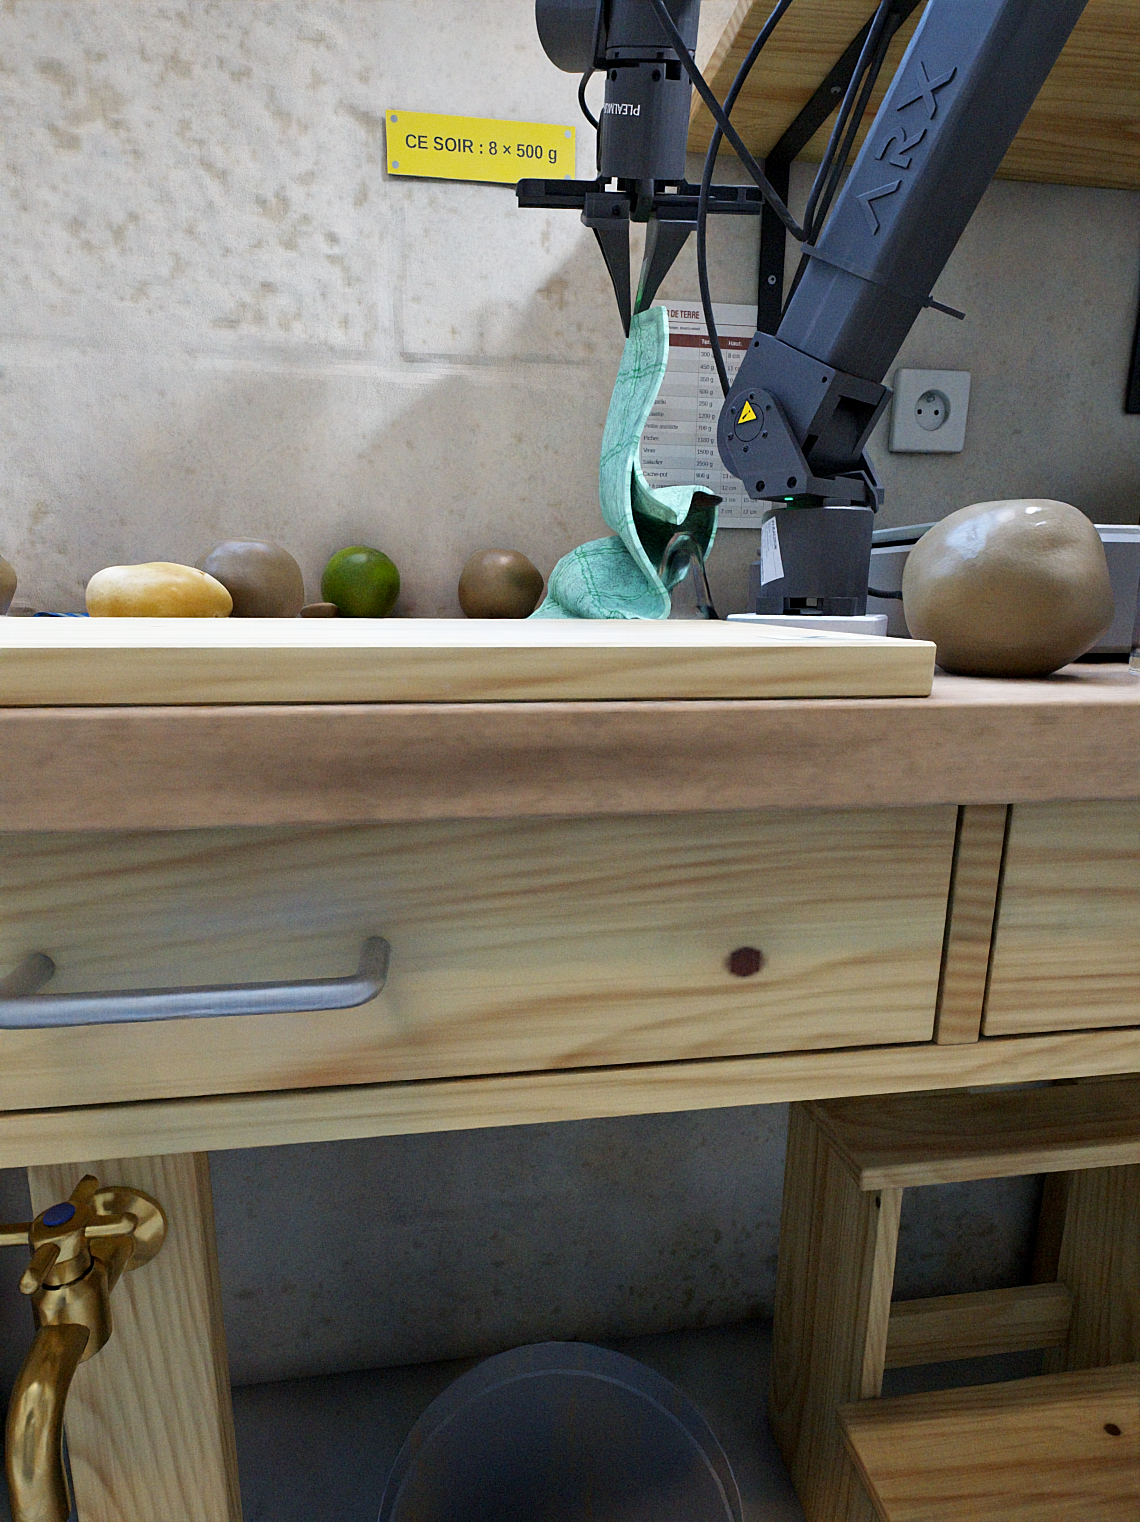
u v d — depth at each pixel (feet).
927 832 1.006
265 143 2.340
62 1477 1.241
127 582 1.657
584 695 0.812
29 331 2.349
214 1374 1.651
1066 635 1.023
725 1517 2.093
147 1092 0.932
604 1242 3.288
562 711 0.796
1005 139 1.247
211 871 0.890
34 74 2.228
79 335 2.368
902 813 0.996
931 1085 1.086
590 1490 2.486
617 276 1.881
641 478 1.891
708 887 0.979
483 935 0.951
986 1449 2.200
